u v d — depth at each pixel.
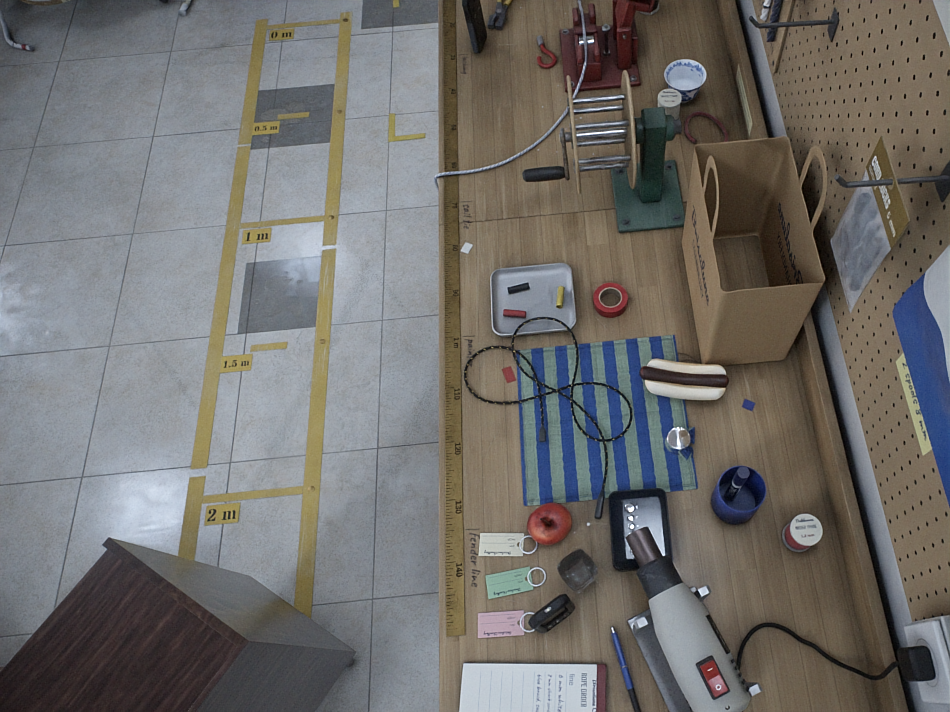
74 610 1.243
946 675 0.704
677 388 1.116
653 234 1.285
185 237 2.381
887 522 0.893
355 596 1.897
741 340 1.091
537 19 1.513
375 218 2.395
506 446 1.128
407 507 1.991
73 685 1.193
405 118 2.571
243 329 2.233
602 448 1.121
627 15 1.334
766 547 1.055
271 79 2.664
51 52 2.747
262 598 1.593
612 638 1.001
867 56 0.818
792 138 1.124
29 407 2.141
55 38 2.777
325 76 2.664
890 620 0.966
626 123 1.097
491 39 1.492
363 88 2.635
